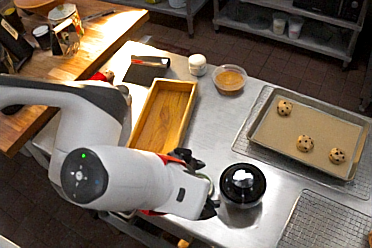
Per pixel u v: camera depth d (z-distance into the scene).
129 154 0.415
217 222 0.833
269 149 0.955
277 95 1.052
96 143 0.451
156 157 0.471
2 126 1.110
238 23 2.623
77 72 1.248
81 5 1.588
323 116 0.980
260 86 1.117
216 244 0.799
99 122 0.450
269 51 2.596
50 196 1.952
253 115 1.017
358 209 0.806
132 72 1.212
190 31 2.724
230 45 2.685
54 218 1.855
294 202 0.843
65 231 1.798
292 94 1.026
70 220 1.840
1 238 0.832
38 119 1.125
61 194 0.457
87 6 1.573
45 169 2.084
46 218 1.859
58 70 1.271
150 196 0.440
